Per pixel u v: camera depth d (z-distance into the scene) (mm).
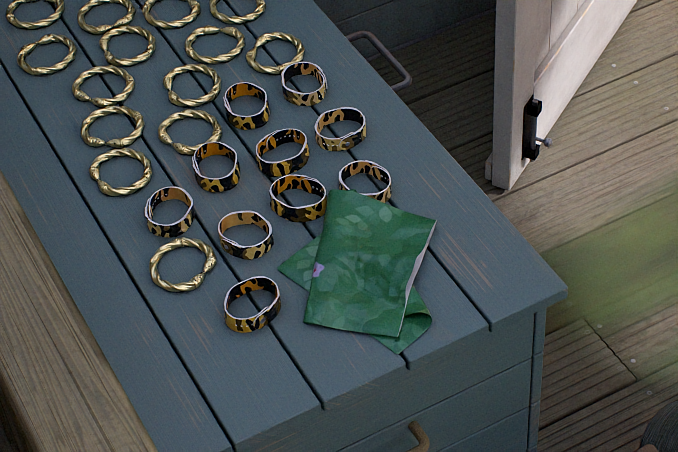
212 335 1621
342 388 1560
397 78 2742
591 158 2577
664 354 2262
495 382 1714
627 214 2476
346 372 1575
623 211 2475
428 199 1745
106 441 1102
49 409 1126
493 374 1701
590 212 2478
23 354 1165
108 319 1646
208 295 1661
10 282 1219
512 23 2250
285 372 1579
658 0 2860
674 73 2706
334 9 2665
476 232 1704
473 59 2768
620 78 2716
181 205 1763
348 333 1611
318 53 1942
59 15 2022
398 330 1594
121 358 1606
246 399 1558
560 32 2511
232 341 1613
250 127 1844
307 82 1904
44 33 2005
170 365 1595
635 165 2548
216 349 1607
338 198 1716
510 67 2313
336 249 1661
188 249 1712
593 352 2273
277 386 1567
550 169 2553
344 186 1740
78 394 1134
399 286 1624
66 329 1180
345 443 1642
